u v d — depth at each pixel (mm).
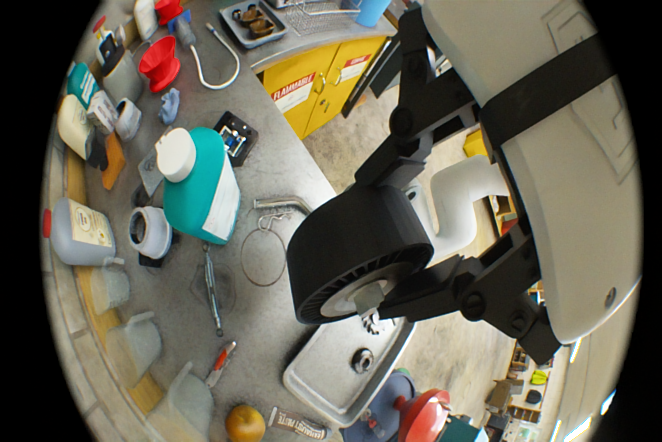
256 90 359
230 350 269
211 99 308
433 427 432
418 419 411
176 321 235
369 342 402
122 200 187
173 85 257
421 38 50
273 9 400
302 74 615
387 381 599
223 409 243
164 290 231
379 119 1702
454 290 54
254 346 301
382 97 1778
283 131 379
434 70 57
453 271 62
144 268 211
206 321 267
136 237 164
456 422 876
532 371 2580
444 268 69
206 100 302
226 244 305
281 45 399
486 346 2360
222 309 285
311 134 1368
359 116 1596
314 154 1359
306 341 341
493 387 2661
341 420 320
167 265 242
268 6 361
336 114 1491
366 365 377
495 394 2270
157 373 183
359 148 1544
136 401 89
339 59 700
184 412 193
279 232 353
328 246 63
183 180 119
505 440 1811
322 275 60
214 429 218
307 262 66
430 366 1643
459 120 60
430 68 53
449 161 2199
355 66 866
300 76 618
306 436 287
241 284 309
